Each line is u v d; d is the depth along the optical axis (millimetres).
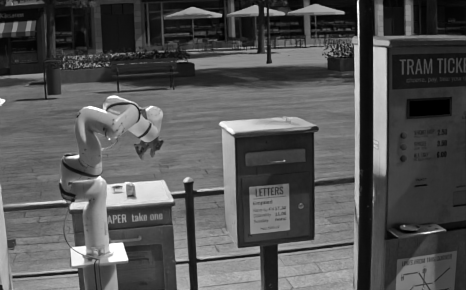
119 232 2947
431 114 3179
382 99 3163
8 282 3143
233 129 3113
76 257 2520
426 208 3271
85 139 2337
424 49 3115
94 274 2506
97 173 2425
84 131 2340
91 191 2463
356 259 3639
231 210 3284
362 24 1243
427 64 3131
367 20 1240
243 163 3126
